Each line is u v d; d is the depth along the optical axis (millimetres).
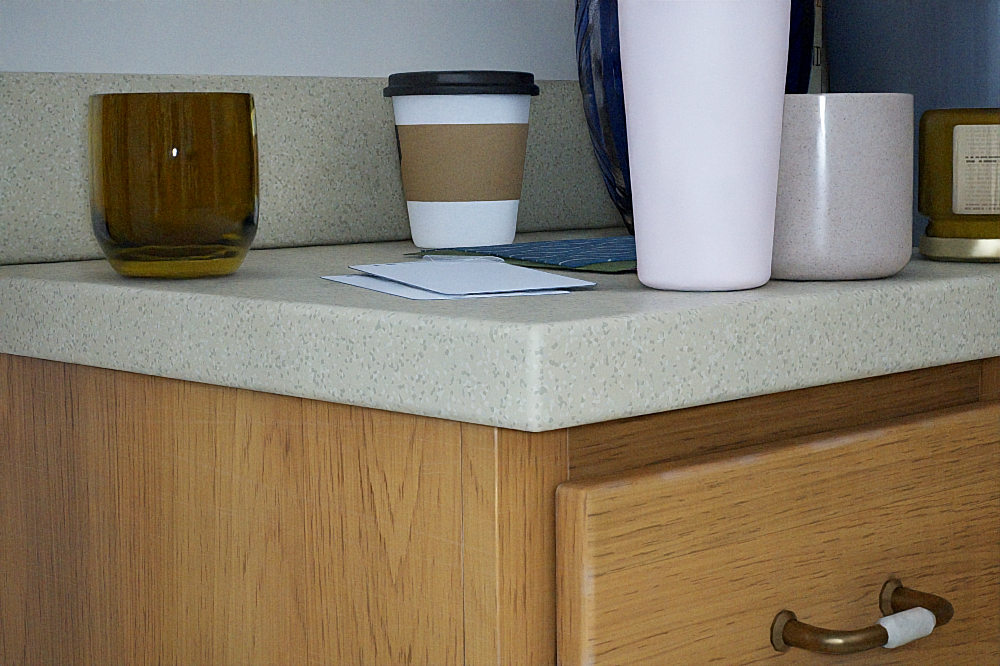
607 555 698
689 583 731
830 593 796
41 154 986
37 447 921
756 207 763
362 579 746
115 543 876
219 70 1084
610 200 1289
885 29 1032
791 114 801
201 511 823
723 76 747
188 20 1067
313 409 760
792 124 801
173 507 839
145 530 857
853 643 752
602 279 838
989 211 903
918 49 1017
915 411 868
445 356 676
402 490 723
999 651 893
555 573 709
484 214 1070
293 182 1101
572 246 1008
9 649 958
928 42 1013
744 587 755
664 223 764
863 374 777
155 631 858
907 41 1022
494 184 1068
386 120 1147
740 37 746
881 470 816
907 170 818
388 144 1149
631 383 678
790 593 777
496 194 1070
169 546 844
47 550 922
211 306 779
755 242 766
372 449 735
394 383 698
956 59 1005
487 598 693
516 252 963
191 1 1067
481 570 694
